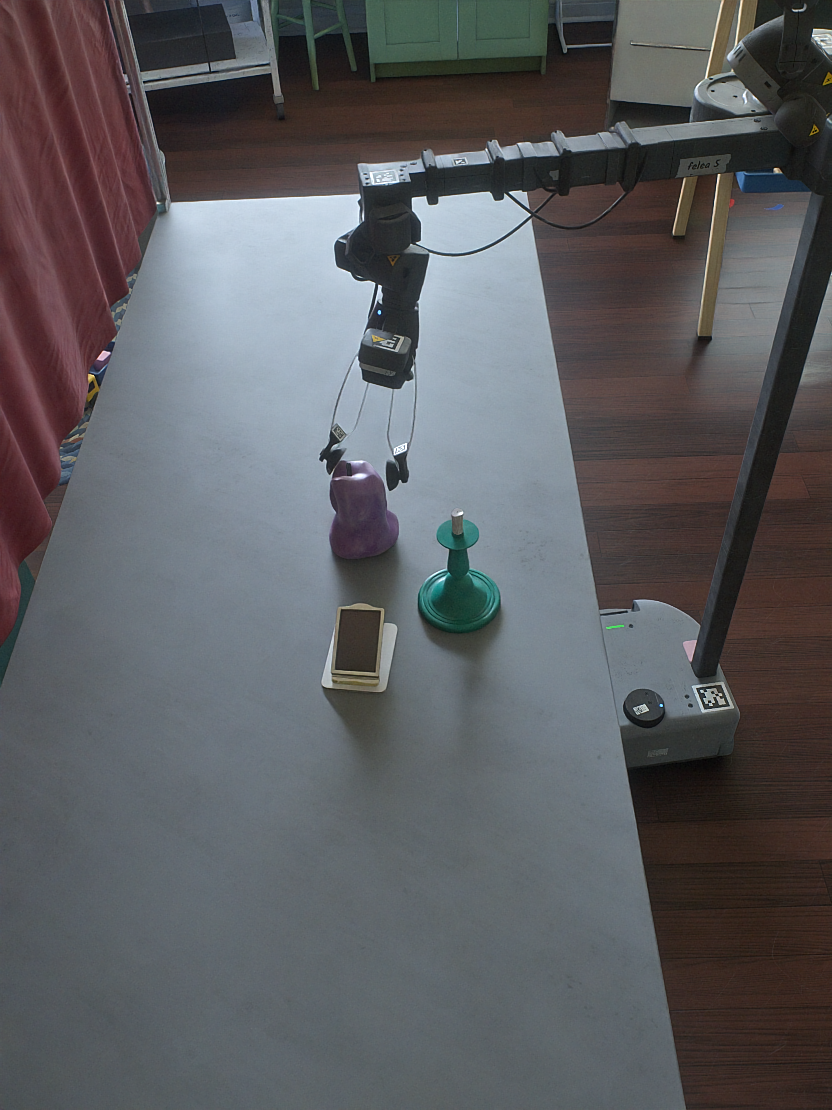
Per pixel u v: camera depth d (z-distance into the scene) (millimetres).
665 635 1942
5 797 1083
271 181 3614
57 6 1493
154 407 1534
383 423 1486
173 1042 905
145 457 1455
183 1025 914
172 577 1292
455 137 3795
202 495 1395
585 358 2821
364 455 1439
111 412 1530
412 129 3856
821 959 1670
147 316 1704
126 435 1491
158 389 1564
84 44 1628
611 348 2849
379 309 1168
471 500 1367
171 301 1733
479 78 4156
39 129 1399
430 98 4042
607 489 2457
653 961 937
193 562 1309
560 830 1030
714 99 1222
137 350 1638
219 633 1226
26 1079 889
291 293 1735
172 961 955
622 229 3289
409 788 1070
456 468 1412
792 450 2526
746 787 1891
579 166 1149
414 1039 898
